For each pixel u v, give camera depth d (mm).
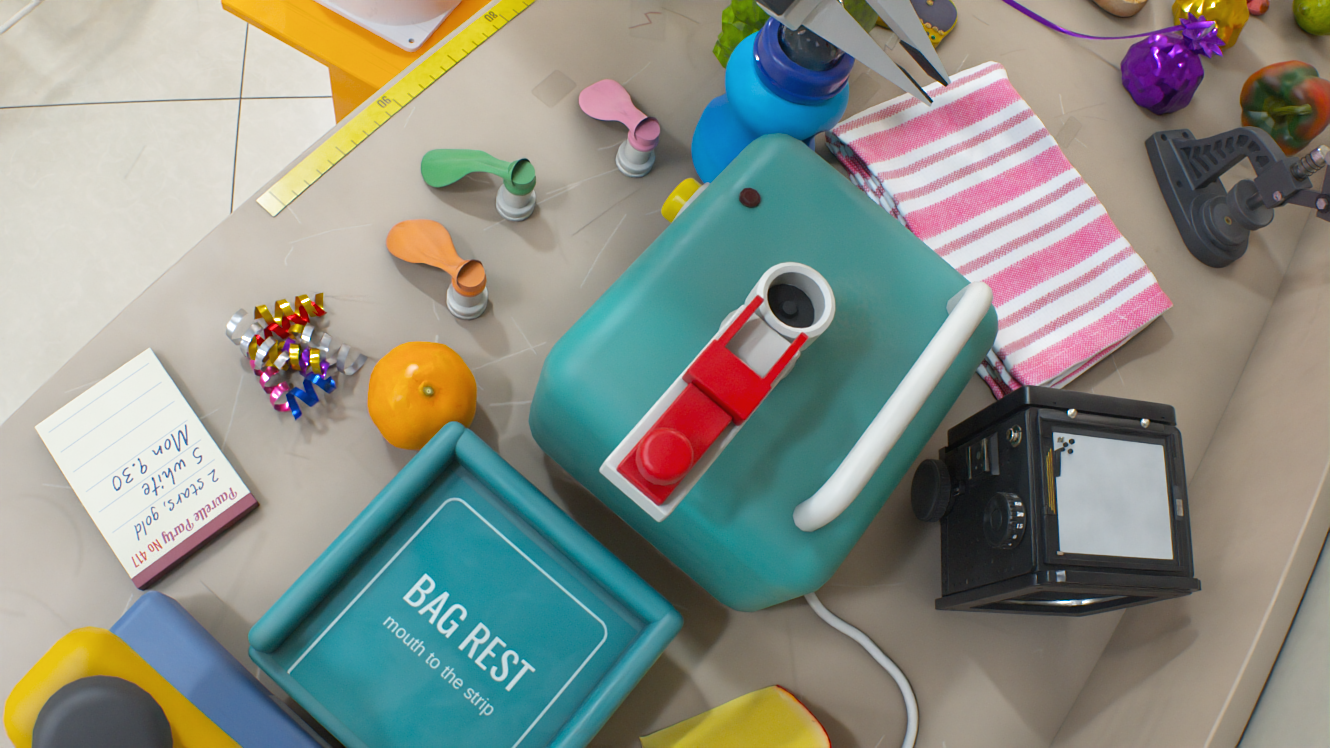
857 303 482
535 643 477
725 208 487
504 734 459
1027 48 743
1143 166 726
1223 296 700
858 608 563
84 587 484
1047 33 754
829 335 473
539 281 593
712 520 443
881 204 649
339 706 448
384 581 473
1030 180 679
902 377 473
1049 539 474
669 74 663
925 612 570
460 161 588
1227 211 697
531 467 555
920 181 661
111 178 1493
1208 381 670
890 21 478
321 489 527
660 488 369
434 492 492
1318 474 499
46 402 511
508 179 568
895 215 641
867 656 554
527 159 572
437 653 466
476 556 485
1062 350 627
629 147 610
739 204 488
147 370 520
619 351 450
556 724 465
